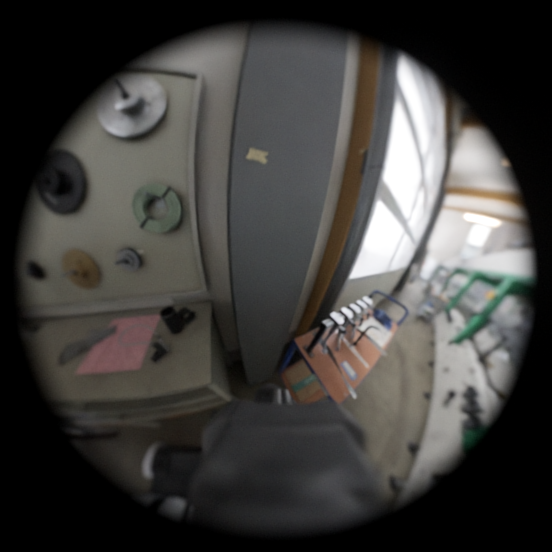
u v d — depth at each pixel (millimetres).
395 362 1071
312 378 817
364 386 868
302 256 335
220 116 221
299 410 60
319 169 217
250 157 158
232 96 190
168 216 281
